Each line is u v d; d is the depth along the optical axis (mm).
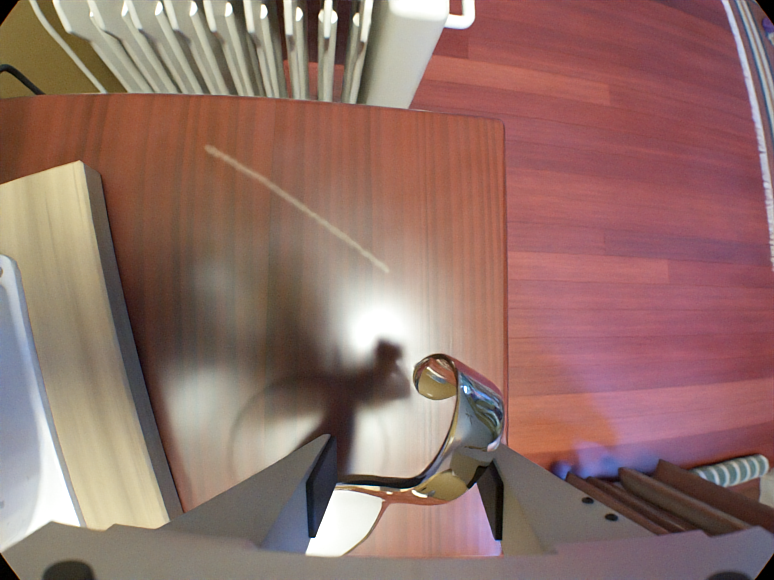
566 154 1096
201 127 185
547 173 1081
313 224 190
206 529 72
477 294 201
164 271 178
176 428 174
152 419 169
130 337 169
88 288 155
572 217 1084
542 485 89
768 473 1146
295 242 188
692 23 1232
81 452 150
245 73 536
